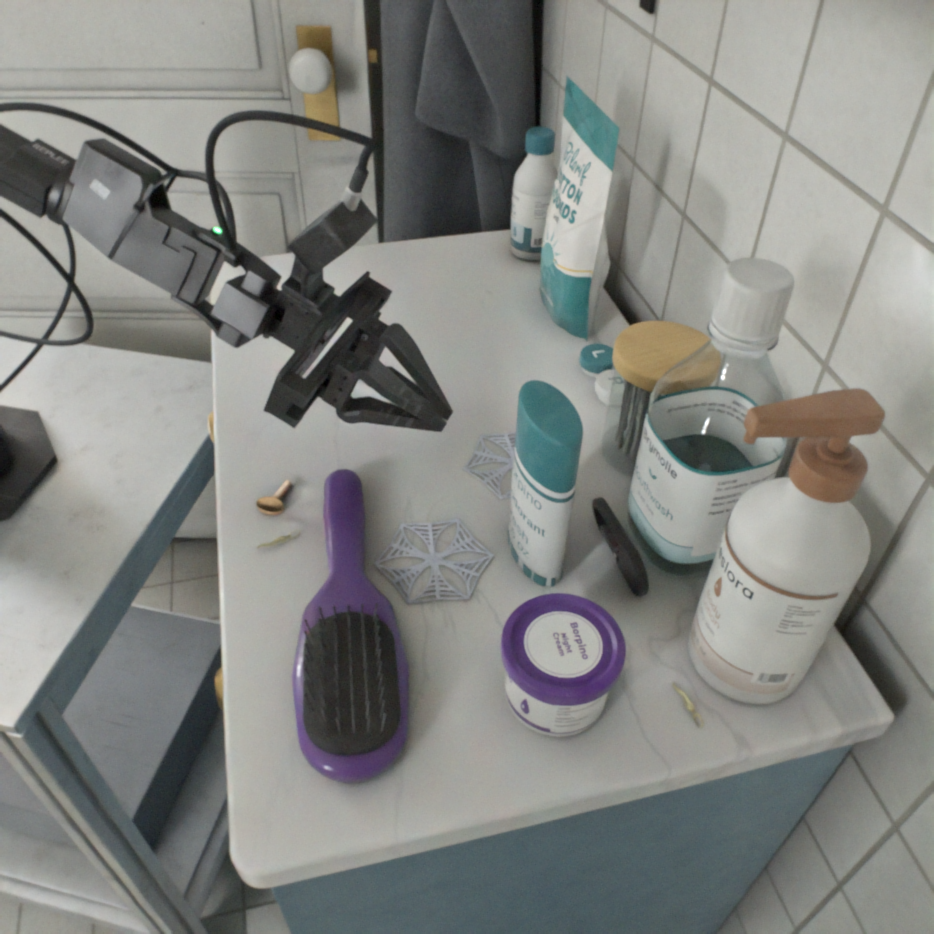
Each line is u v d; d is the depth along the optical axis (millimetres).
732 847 595
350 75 1037
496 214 1065
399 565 543
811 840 627
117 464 845
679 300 706
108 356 982
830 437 388
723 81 583
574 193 668
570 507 485
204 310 594
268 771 437
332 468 609
